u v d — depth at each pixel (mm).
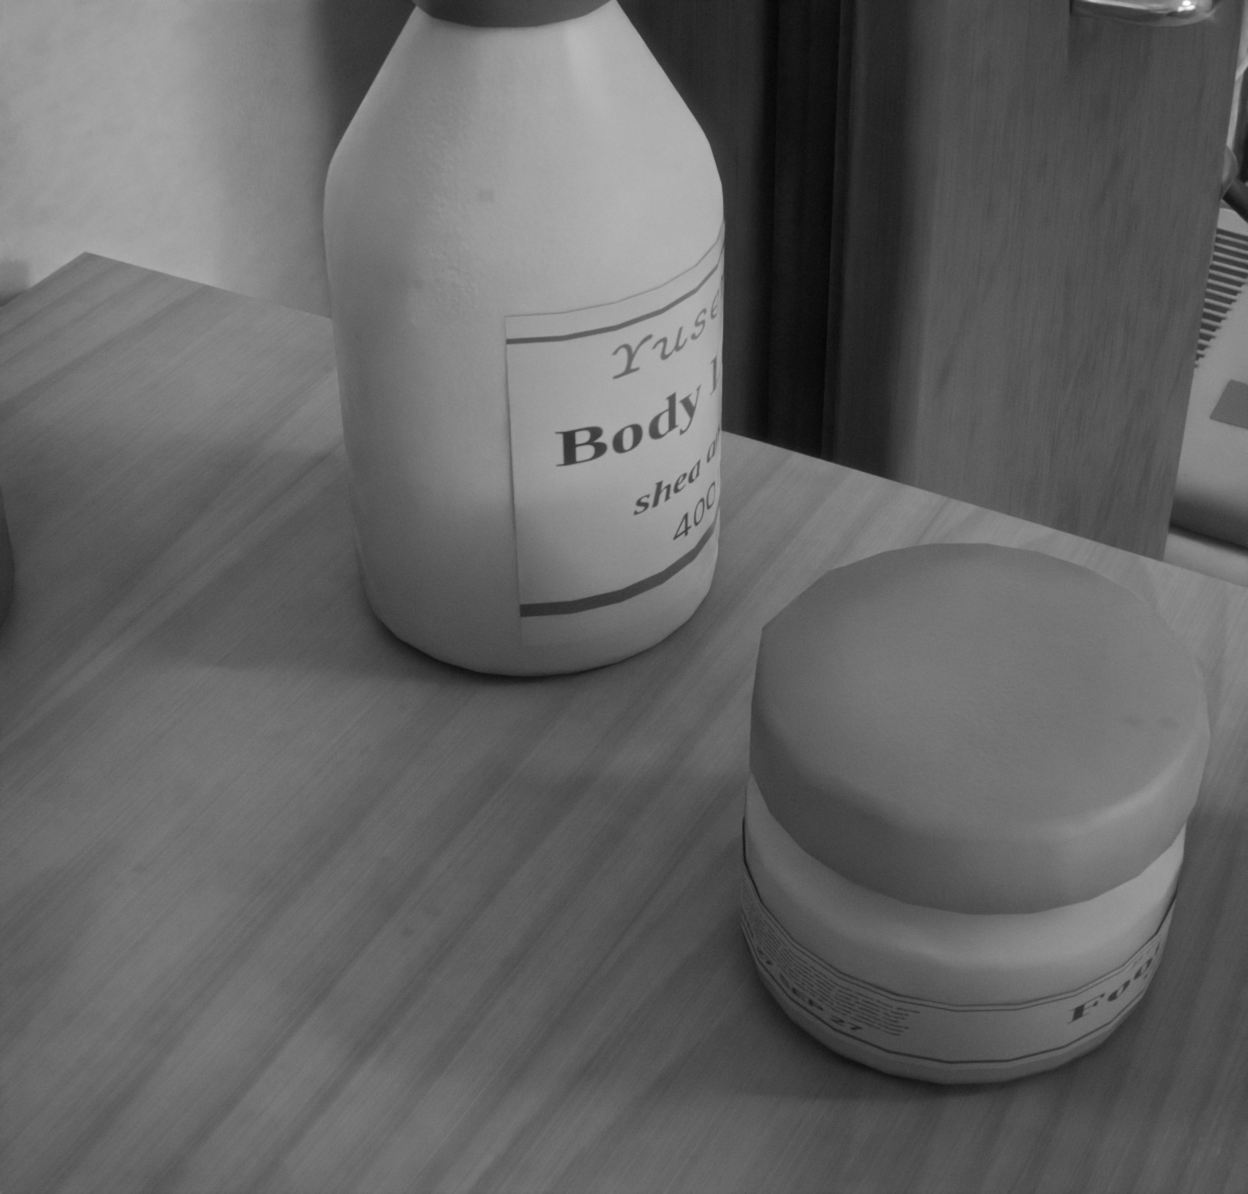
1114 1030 297
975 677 285
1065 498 732
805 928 287
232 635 380
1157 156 718
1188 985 309
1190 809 283
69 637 380
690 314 338
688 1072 298
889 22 477
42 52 499
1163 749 273
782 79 517
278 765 351
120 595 390
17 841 336
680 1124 290
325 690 367
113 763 352
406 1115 291
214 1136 287
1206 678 368
